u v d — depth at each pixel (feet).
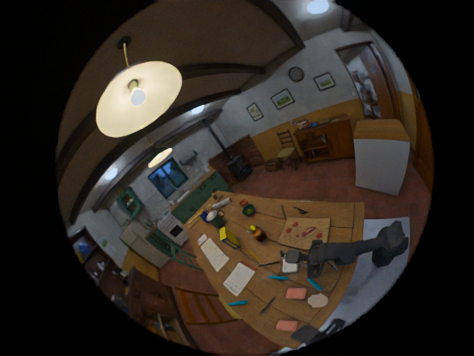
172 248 2.849
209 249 2.529
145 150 5.661
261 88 6.581
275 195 6.802
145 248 4.522
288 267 1.158
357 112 3.495
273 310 0.576
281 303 0.661
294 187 6.332
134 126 0.933
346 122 3.720
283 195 6.356
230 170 11.706
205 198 8.767
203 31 1.091
